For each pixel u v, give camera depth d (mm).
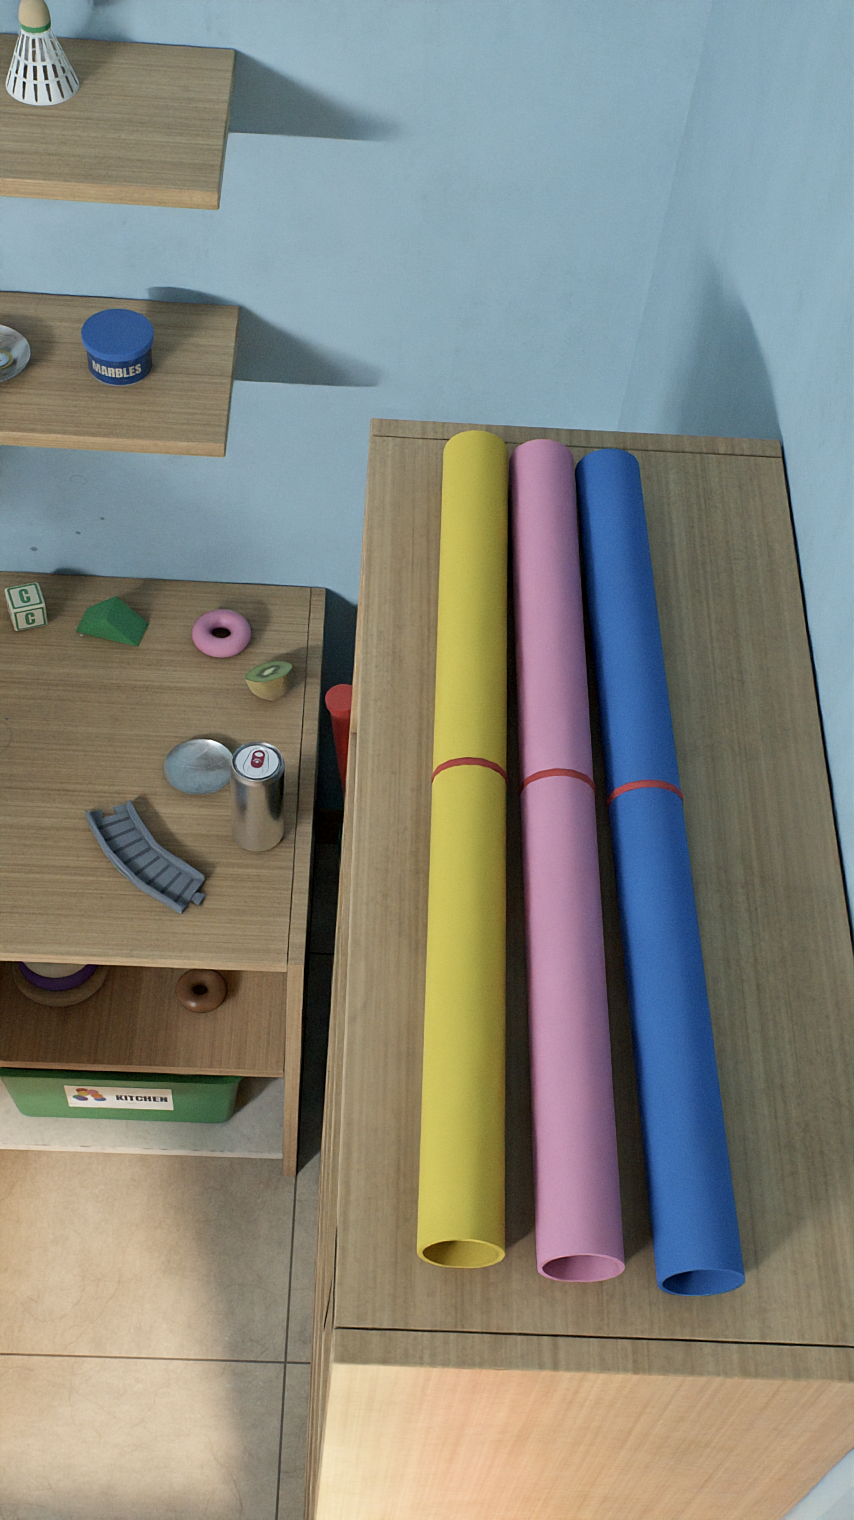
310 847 2058
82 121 1591
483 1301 903
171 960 1963
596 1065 940
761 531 1220
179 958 1964
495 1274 912
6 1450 2233
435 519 1208
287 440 2076
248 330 1943
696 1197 899
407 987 1003
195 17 1644
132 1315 2337
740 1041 996
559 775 1042
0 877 2009
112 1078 2258
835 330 1153
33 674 2175
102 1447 2242
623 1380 896
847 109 1155
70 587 2258
